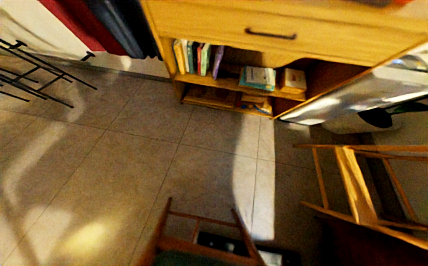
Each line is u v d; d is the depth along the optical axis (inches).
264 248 23.38
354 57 14.81
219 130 36.44
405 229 24.73
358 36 12.65
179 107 39.93
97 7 20.46
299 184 30.12
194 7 12.92
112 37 26.38
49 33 32.61
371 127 27.93
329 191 29.62
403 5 11.87
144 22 21.36
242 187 29.31
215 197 28.10
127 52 29.00
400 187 25.58
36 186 27.78
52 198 26.81
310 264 23.37
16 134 33.45
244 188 29.22
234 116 39.06
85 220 25.23
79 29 25.28
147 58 34.80
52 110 37.54
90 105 38.96
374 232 24.14
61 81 43.40
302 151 34.27
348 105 23.87
